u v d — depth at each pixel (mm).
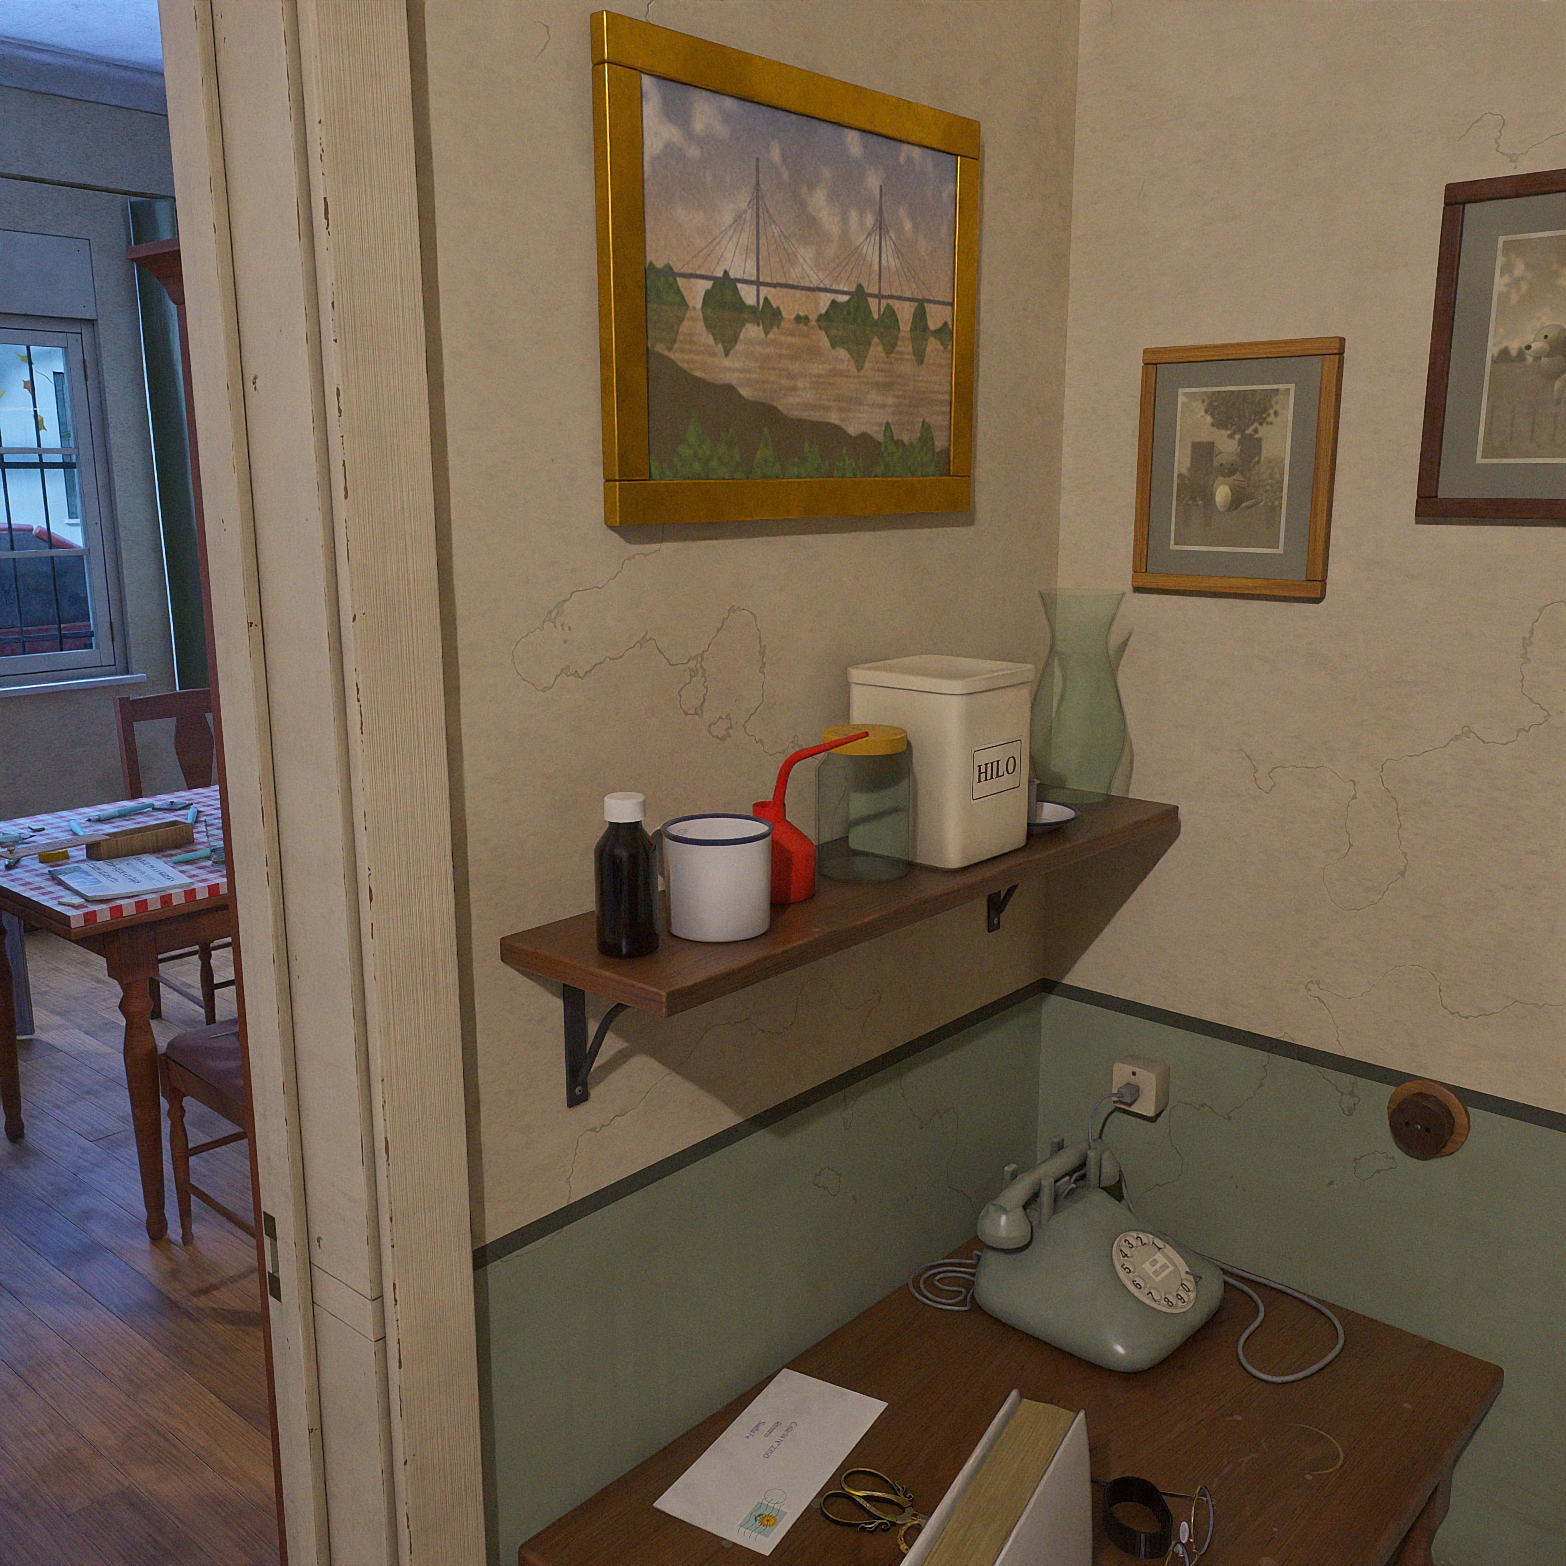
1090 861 1663
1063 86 1510
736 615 1256
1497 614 1340
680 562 1198
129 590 5325
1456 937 1410
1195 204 1465
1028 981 1707
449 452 1018
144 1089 3066
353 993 1021
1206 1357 1435
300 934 1053
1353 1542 1193
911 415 1376
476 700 1064
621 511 1120
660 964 1047
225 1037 3013
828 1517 1213
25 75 4835
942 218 1370
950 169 1368
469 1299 1114
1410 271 1343
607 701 1159
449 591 1034
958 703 1251
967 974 1607
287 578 989
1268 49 1396
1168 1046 1635
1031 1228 1503
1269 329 1436
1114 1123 1698
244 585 1005
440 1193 1079
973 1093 1650
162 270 1354
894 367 1347
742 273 1186
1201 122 1448
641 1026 1238
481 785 1078
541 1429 1216
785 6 1201
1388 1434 1324
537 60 1029
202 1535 2283
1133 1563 1169
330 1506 1161
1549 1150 1385
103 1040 4230
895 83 1315
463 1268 1106
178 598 5394
